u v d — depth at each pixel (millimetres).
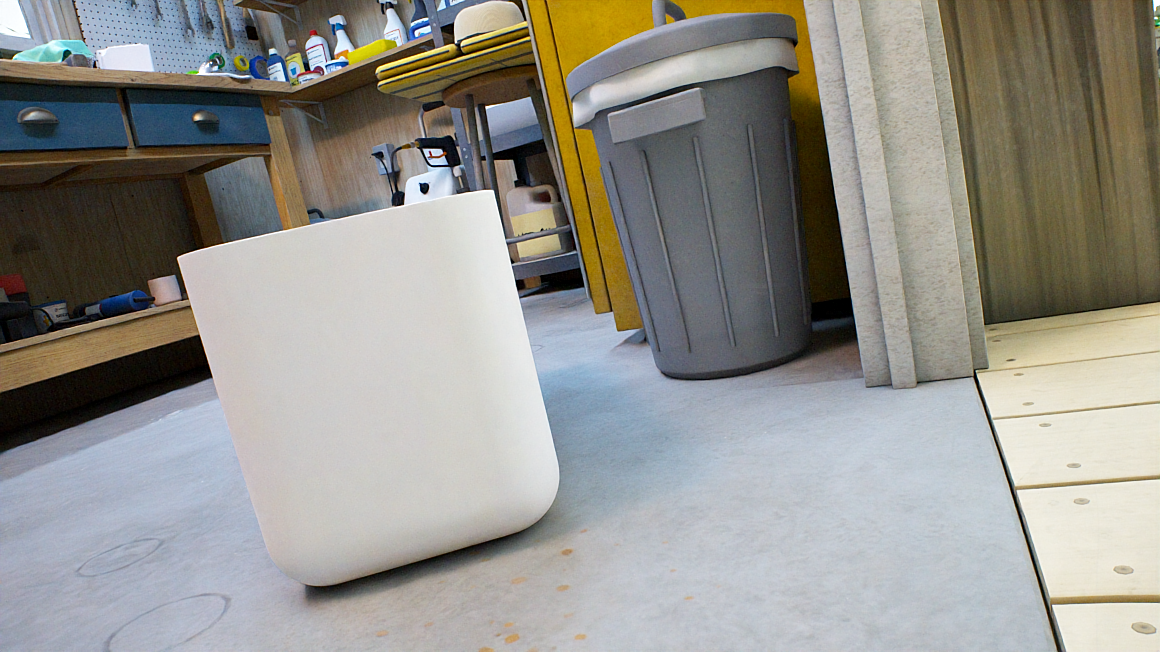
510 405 524
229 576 612
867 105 661
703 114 772
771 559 449
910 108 660
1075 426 531
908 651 337
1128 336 698
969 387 669
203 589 595
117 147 1929
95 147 1859
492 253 518
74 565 719
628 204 886
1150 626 308
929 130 658
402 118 2985
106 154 1901
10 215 2131
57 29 2324
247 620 522
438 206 494
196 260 476
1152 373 591
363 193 3149
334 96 3075
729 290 854
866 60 652
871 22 655
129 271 2485
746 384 842
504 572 510
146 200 2577
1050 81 777
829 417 674
